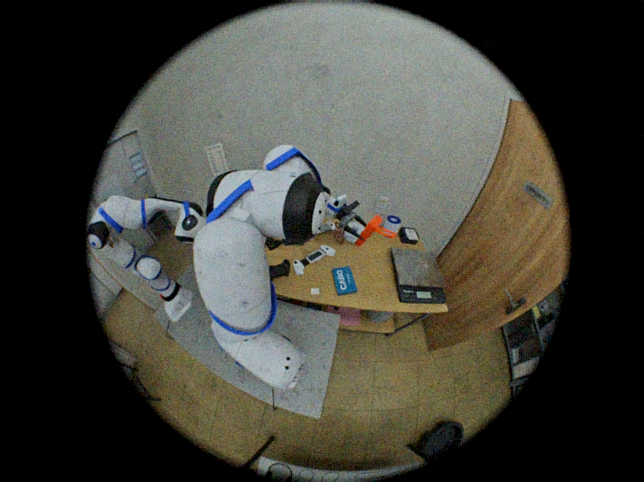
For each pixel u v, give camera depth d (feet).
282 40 0.979
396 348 3.531
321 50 1.168
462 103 1.257
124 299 2.945
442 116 1.589
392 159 2.416
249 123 2.204
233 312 0.477
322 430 1.856
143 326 2.644
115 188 2.525
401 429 1.652
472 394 1.737
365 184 2.895
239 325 0.516
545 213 0.674
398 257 2.461
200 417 1.312
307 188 0.564
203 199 3.818
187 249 6.282
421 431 1.428
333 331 1.877
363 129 2.133
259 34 0.792
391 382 2.792
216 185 0.570
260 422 1.827
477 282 2.270
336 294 2.149
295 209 0.544
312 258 2.572
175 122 1.910
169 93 1.208
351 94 1.723
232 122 2.166
